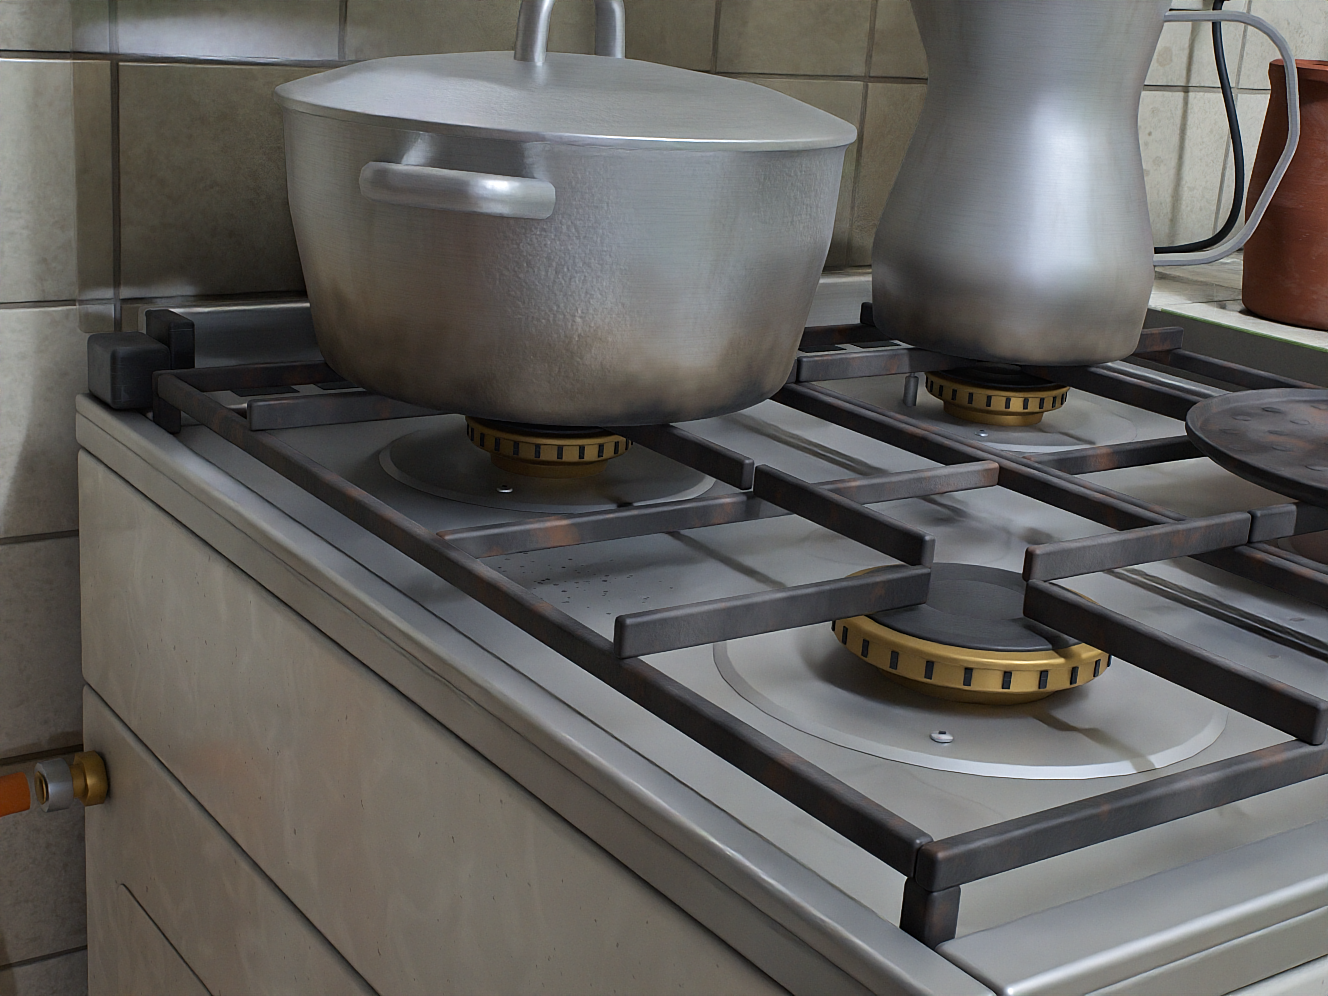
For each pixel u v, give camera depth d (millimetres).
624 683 492
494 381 661
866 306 978
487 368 659
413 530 588
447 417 833
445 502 707
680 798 458
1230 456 676
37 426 832
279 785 654
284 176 866
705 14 974
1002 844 408
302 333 850
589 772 478
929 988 381
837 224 1066
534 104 637
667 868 452
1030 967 392
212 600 689
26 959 903
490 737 520
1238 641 620
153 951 788
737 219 654
